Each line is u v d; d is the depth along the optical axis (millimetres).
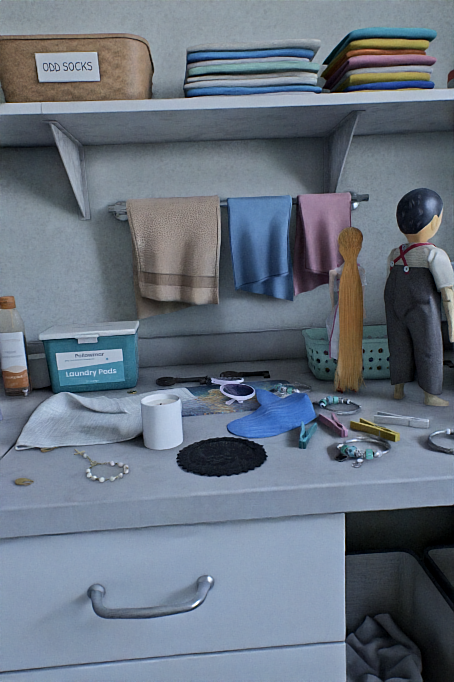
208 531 559
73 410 834
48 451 670
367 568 1074
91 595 556
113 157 1060
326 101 833
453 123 1019
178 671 591
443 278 722
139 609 527
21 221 1074
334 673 605
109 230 1088
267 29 1030
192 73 851
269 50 850
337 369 845
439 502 552
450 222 1128
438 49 1057
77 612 569
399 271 777
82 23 1009
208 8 1017
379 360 934
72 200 1072
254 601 580
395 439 645
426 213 723
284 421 728
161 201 1004
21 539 548
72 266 1098
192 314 1134
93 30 1012
